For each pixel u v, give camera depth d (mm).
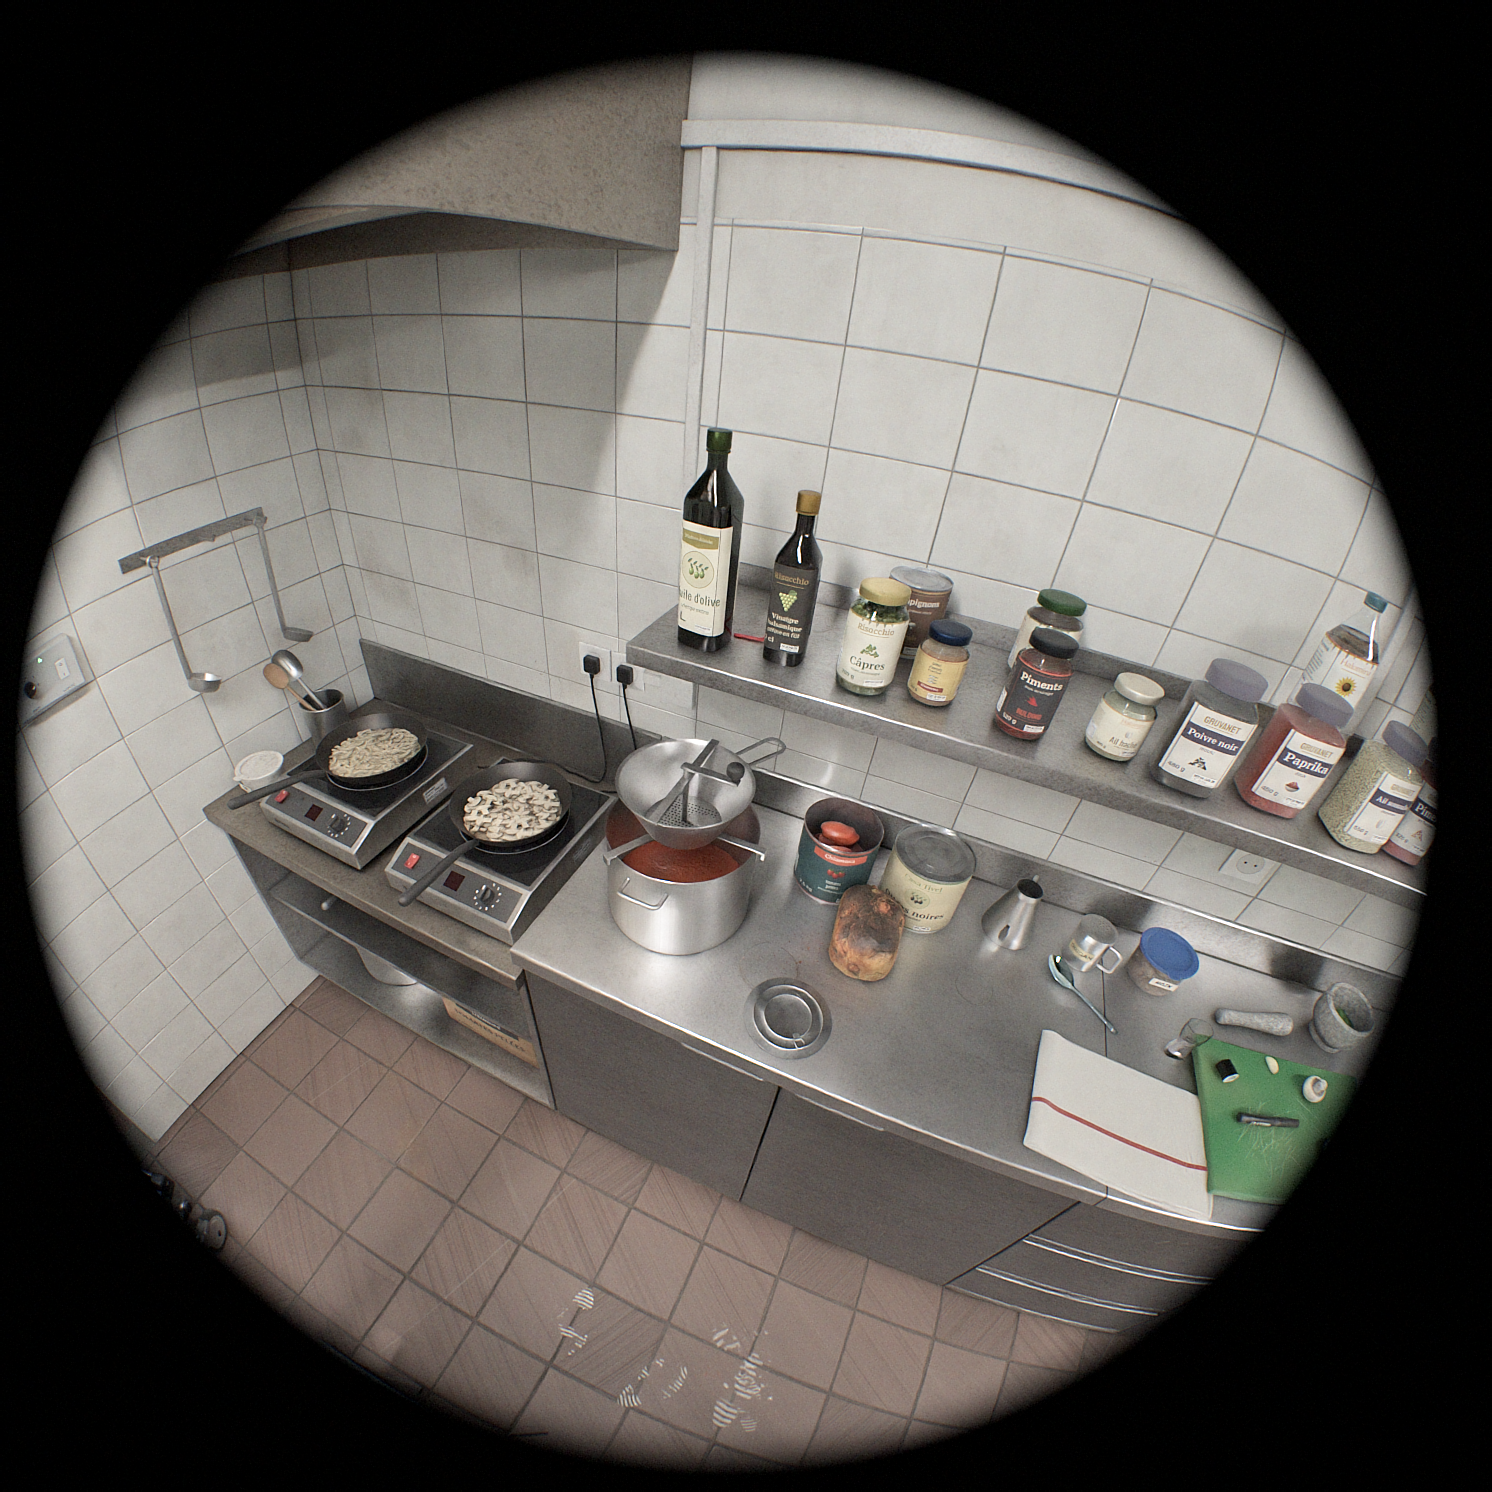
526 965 1094
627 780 1055
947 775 1236
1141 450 814
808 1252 1461
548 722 1593
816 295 869
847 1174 1123
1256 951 1144
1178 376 744
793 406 973
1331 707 647
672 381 1023
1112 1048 1020
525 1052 1608
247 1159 1455
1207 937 1175
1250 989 1129
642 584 1271
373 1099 1651
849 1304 1368
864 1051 995
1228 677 674
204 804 1412
